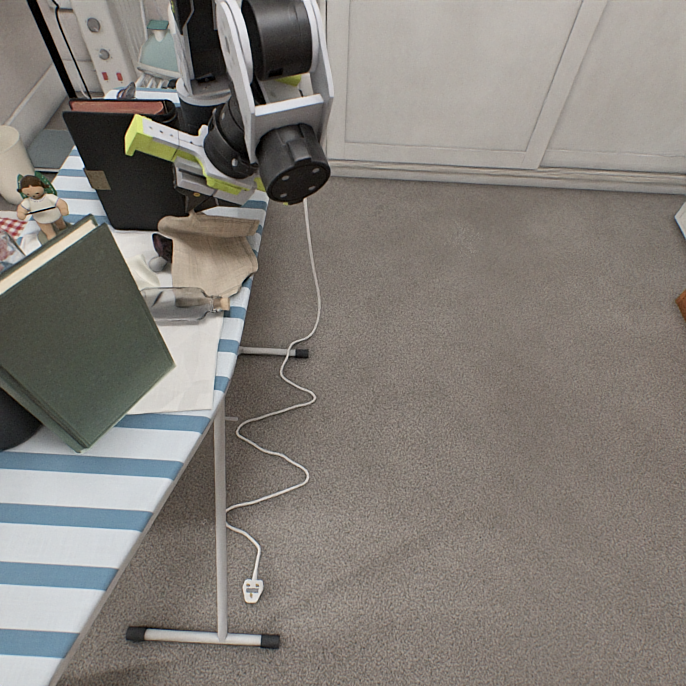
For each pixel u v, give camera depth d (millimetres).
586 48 1661
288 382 1524
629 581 1227
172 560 1226
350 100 1855
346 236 1915
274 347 1604
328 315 1687
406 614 1171
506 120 1891
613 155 2012
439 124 1917
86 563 428
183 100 722
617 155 2011
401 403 1498
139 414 512
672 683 1107
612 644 1148
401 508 1315
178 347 559
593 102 1845
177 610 1163
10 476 470
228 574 1211
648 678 1111
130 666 1097
